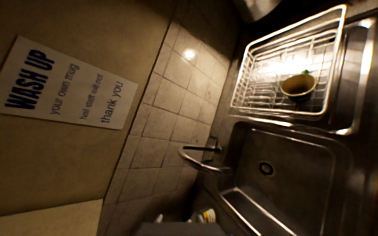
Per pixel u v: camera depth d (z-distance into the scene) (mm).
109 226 412
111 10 346
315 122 353
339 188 313
